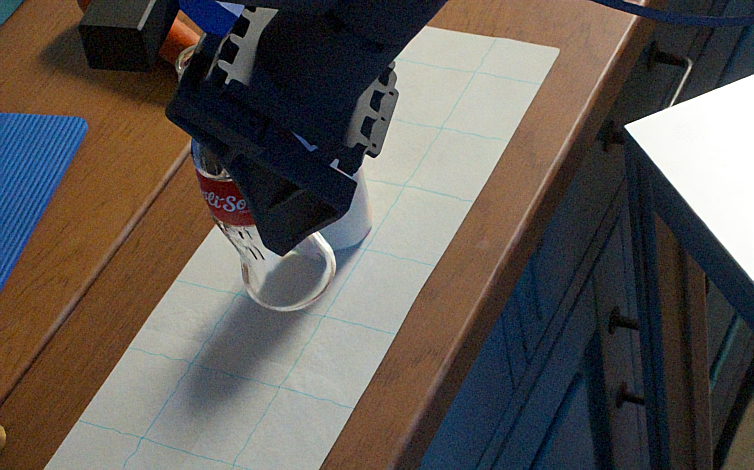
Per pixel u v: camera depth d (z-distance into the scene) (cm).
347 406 103.7
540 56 124.0
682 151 120.0
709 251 116.3
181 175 121.0
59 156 123.9
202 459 102.6
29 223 119.3
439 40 127.1
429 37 127.5
